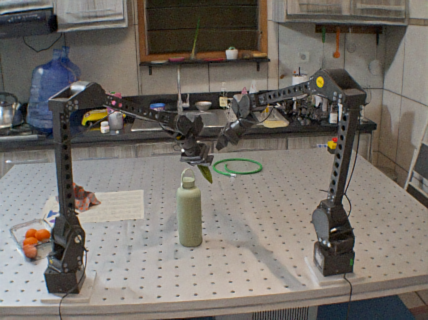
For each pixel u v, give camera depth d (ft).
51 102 3.579
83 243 3.891
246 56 9.969
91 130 8.609
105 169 7.230
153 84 10.027
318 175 6.711
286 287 4.003
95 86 3.708
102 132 8.381
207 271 4.274
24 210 5.703
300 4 8.491
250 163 7.332
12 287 3.974
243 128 5.113
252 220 5.321
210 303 3.859
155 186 6.458
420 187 8.942
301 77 9.532
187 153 5.133
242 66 10.063
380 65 10.200
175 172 7.009
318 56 10.123
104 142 8.379
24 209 5.734
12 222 5.349
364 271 4.145
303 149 8.001
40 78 9.739
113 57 9.747
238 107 5.020
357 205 5.618
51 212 5.636
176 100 10.121
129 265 4.398
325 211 3.996
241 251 4.627
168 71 9.960
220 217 5.425
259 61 9.731
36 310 3.729
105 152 8.382
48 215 5.548
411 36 8.845
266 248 4.669
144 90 10.054
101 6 8.292
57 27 8.670
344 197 5.880
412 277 4.006
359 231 4.938
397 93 9.761
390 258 4.338
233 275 4.194
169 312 3.890
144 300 3.829
